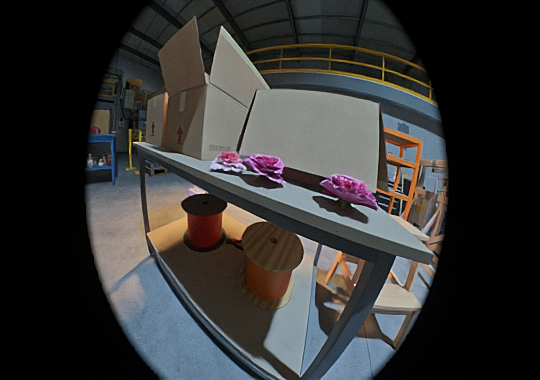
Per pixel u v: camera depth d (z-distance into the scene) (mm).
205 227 861
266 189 253
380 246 142
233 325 486
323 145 315
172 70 405
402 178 3128
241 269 788
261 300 621
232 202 304
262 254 607
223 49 376
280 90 395
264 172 280
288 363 375
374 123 270
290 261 594
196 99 403
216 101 425
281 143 360
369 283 183
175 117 479
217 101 429
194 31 286
